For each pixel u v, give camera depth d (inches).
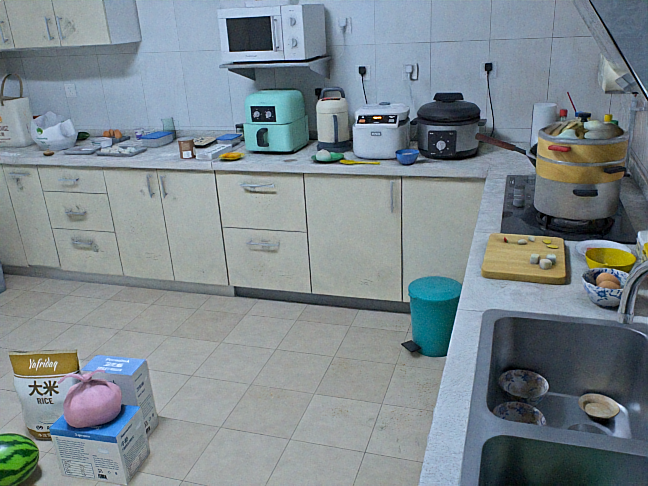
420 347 109.40
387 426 92.32
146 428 92.25
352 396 99.88
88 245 141.53
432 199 111.63
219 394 102.42
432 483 37.63
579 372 56.28
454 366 49.50
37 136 140.68
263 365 110.06
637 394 52.34
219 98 141.75
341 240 120.64
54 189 138.26
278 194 121.06
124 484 83.78
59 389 90.11
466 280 64.49
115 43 132.79
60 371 89.73
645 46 61.92
